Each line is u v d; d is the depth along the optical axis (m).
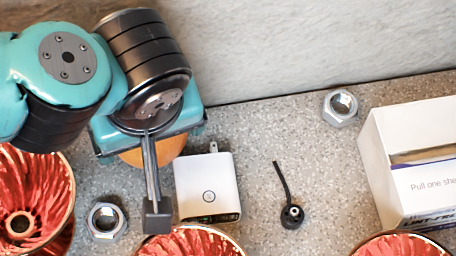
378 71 0.938
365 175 0.897
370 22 0.838
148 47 0.626
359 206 0.881
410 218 0.818
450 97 0.862
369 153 0.877
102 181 0.870
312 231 0.865
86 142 0.887
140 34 0.628
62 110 0.569
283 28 0.813
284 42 0.837
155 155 0.719
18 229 0.841
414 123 0.846
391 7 0.821
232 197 0.840
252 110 0.918
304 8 0.789
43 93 0.562
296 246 0.857
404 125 0.844
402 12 0.834
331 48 0.868
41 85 0.562
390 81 0.948
